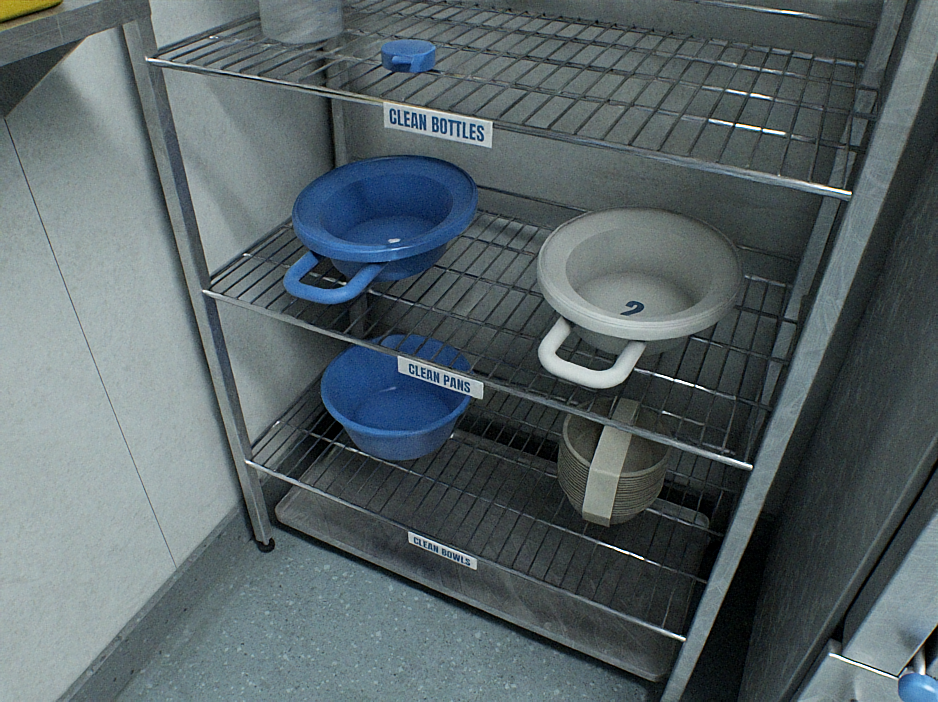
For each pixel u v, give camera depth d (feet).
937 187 2.606
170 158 3.015
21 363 2.876
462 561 3.739
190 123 3.347
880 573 2.042
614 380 2.675
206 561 4.378
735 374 4.107
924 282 2.397
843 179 1.974
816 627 2.437
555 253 3.221
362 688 3.993
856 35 2.927
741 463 2.625
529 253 3.754
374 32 3.033
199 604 4.380
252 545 4.725
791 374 2.305
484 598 4.161
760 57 3.138
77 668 3.639
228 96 3.520
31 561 3.188
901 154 1.812
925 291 2.347
